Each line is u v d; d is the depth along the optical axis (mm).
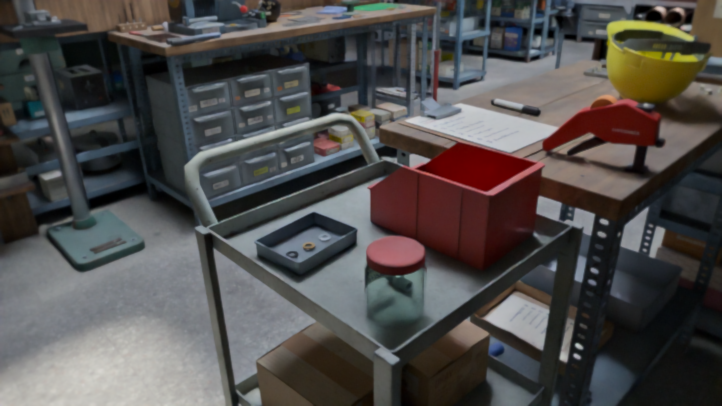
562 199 941
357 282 776
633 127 934
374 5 3366
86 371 1807
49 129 2413
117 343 1930
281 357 942
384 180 881
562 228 867
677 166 1028
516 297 1756
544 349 975
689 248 1925
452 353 972
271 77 2652
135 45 2400
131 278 2301
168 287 2237
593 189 902
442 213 815
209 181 2589
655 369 1767
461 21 4950
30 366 1833
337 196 1036
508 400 1014
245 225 922
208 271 884
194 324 2018
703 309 1923
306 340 980
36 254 2493
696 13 1580
